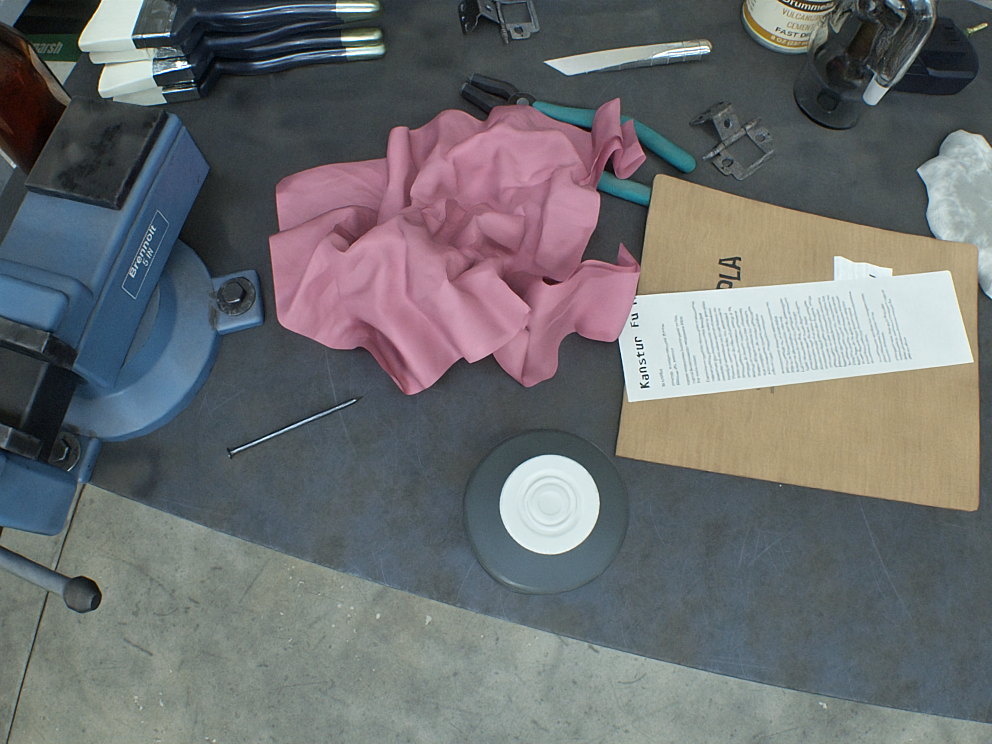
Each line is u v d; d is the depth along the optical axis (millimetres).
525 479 364
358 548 476
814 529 476
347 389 510
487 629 1269
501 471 388
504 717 1221
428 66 596
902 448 486
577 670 1244
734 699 1222
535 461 366
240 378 513
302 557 475
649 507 483
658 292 521
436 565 473
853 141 572
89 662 1245
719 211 537
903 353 507
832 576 465
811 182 559
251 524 481
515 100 567
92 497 1344
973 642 447
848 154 568
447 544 477
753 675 447
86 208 425
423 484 489
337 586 1294
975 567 463
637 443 490
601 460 391
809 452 486
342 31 572
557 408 504
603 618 461
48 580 383
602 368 513
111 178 420
